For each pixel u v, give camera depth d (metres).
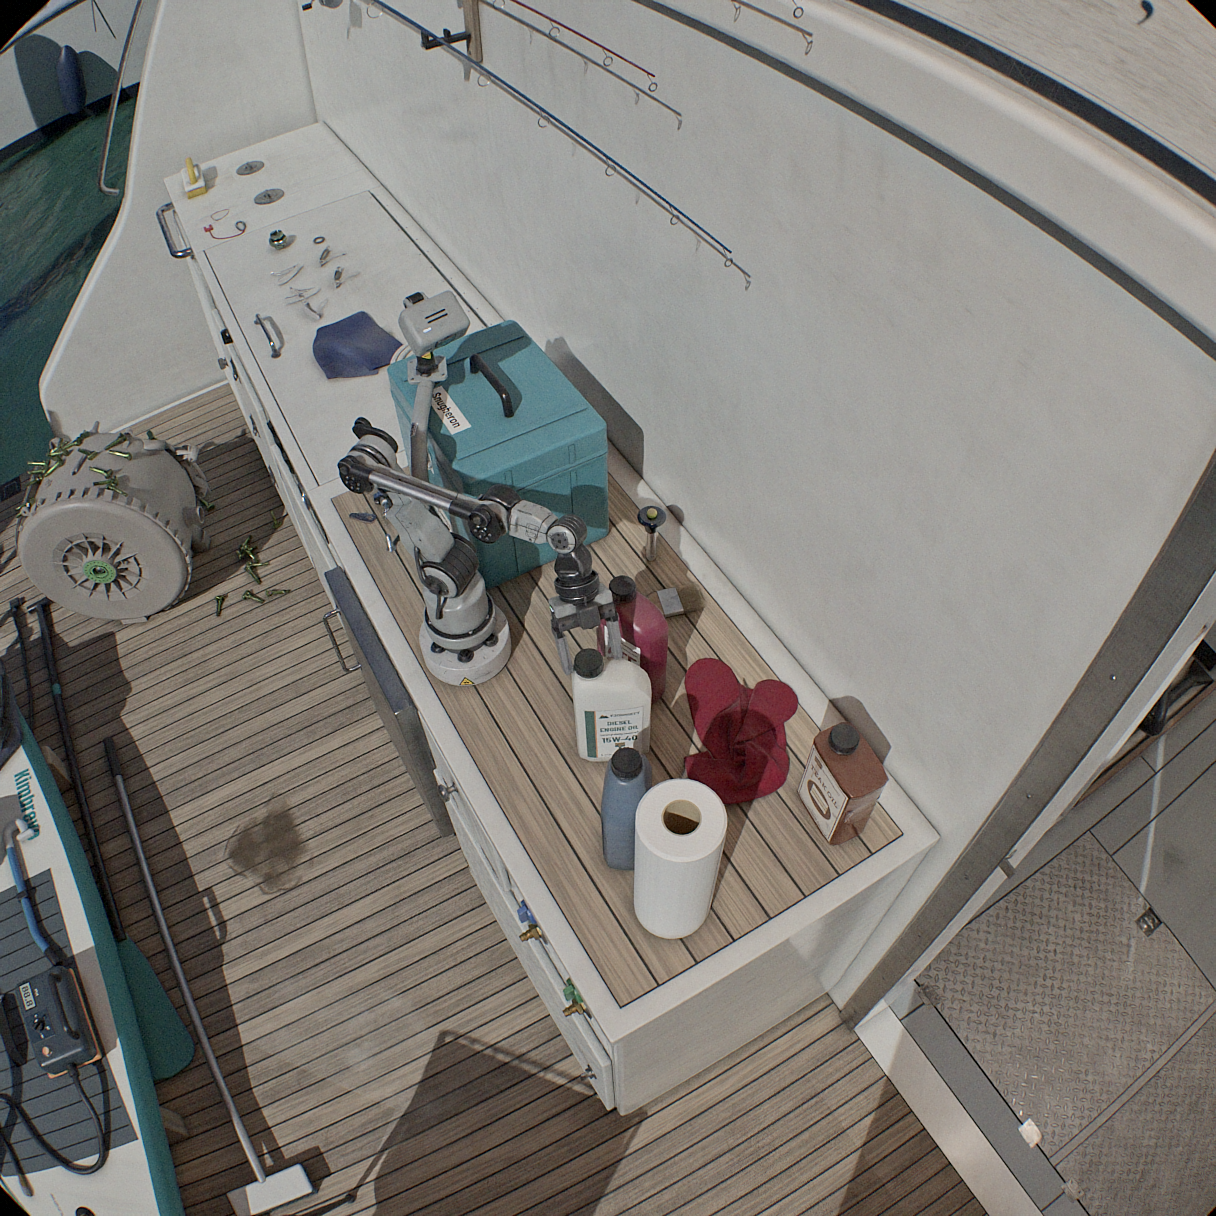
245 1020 2.042
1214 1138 1.753
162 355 3.224
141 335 3.117
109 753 2.430
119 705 2.562
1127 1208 1.688
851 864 1.328
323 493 1.786
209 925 2.180
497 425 1.496
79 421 3.203
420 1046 2.019
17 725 2.184
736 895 1.306
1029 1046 1.973
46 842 2.028
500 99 1.609
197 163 2.780
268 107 2.774
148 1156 1.606
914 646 1.228
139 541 2.464
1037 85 0.673
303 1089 1.949
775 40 0.890
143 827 2.335
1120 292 0.710
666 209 1.300
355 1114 1.920
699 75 1.080
